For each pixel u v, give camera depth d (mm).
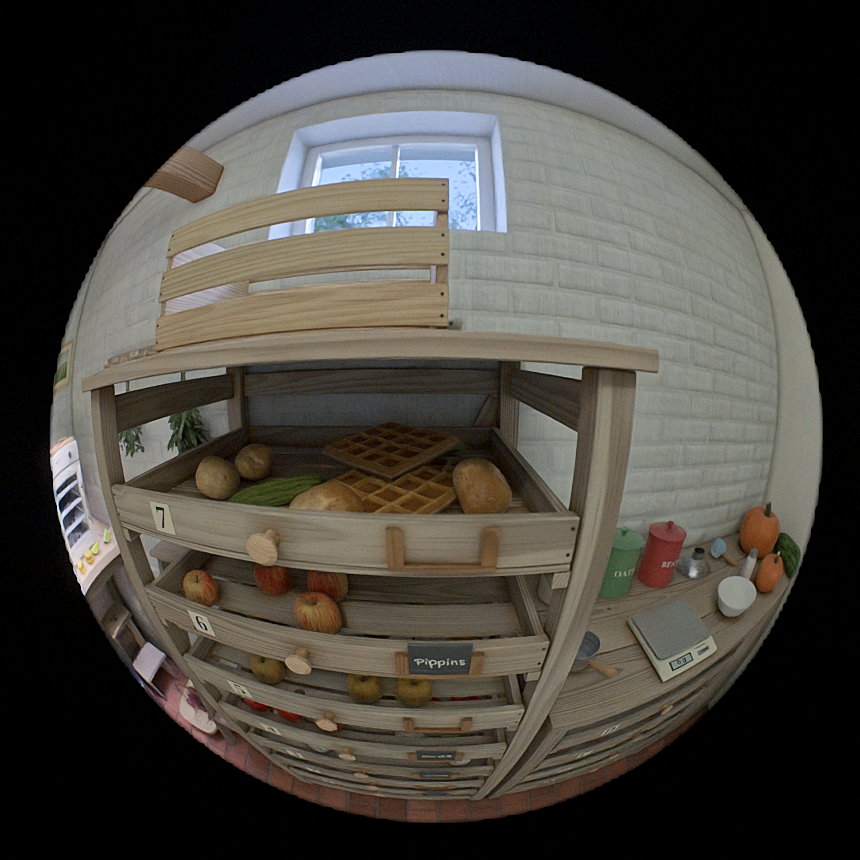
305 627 399
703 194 640
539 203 707
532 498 445
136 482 369
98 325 723
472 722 396
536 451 845
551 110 610
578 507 332
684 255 723
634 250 730
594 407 300
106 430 306
